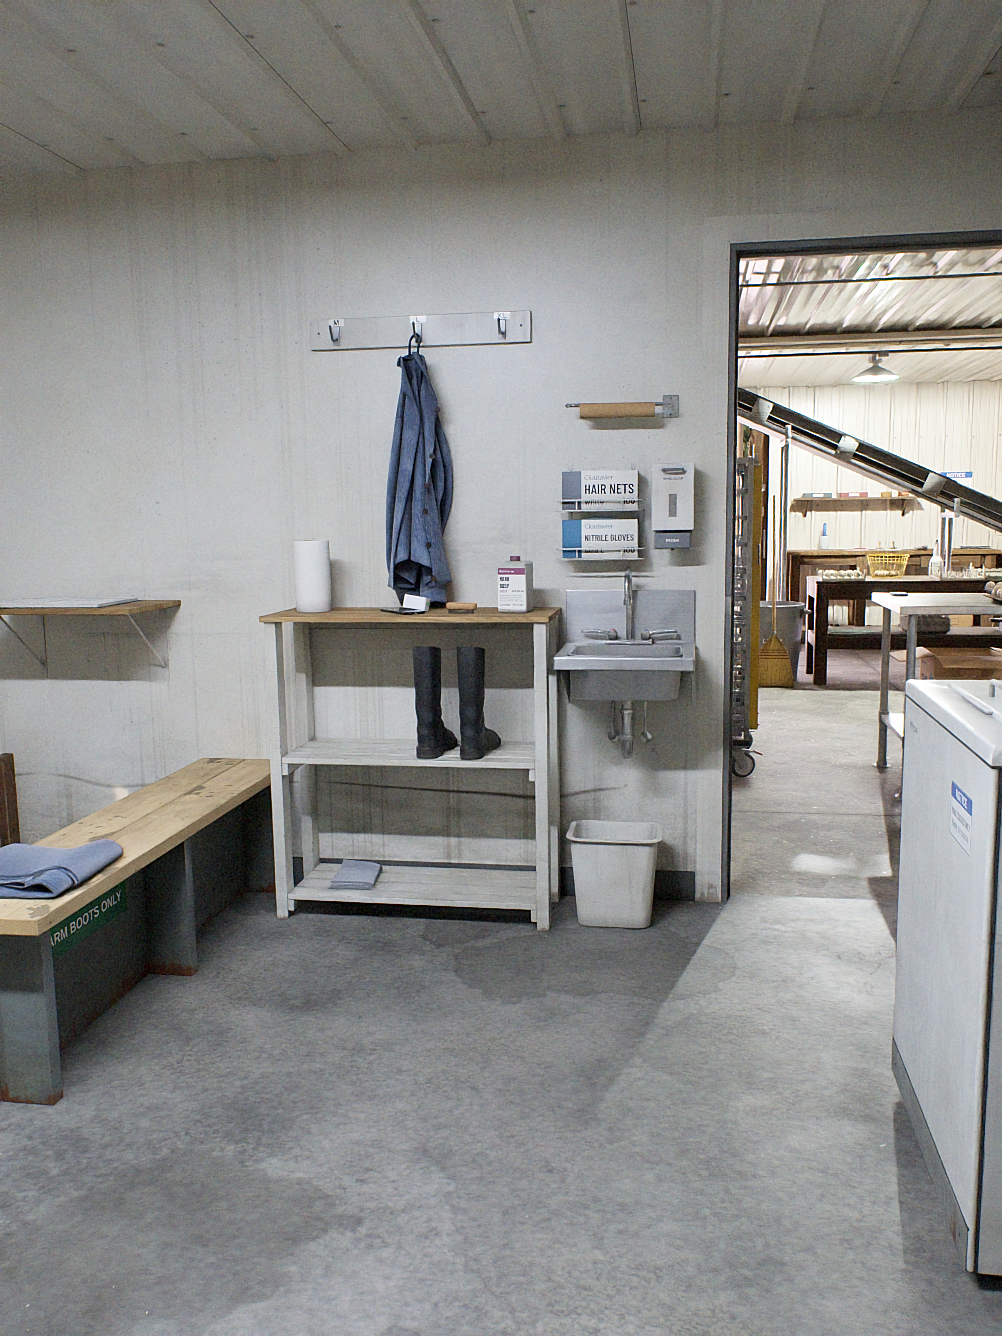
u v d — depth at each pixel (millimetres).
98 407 3725
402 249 3488
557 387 3473
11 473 3811
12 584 3870
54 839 2879
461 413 3533
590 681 3249
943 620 7921
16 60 2757
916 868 2227
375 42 2682
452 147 3418
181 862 3050
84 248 3653
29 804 3985
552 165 3379
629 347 3420
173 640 3804
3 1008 2407
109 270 3650
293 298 3566
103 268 3653
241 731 3812
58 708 3911
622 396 3445
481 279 3462
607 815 3647
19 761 3967
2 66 2792
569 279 3419
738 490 5084
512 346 3477
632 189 3352
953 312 6627
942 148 3199
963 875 1851
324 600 3486
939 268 5316
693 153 3309
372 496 3618
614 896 3386
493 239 3439
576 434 3484
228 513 3706
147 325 3657
